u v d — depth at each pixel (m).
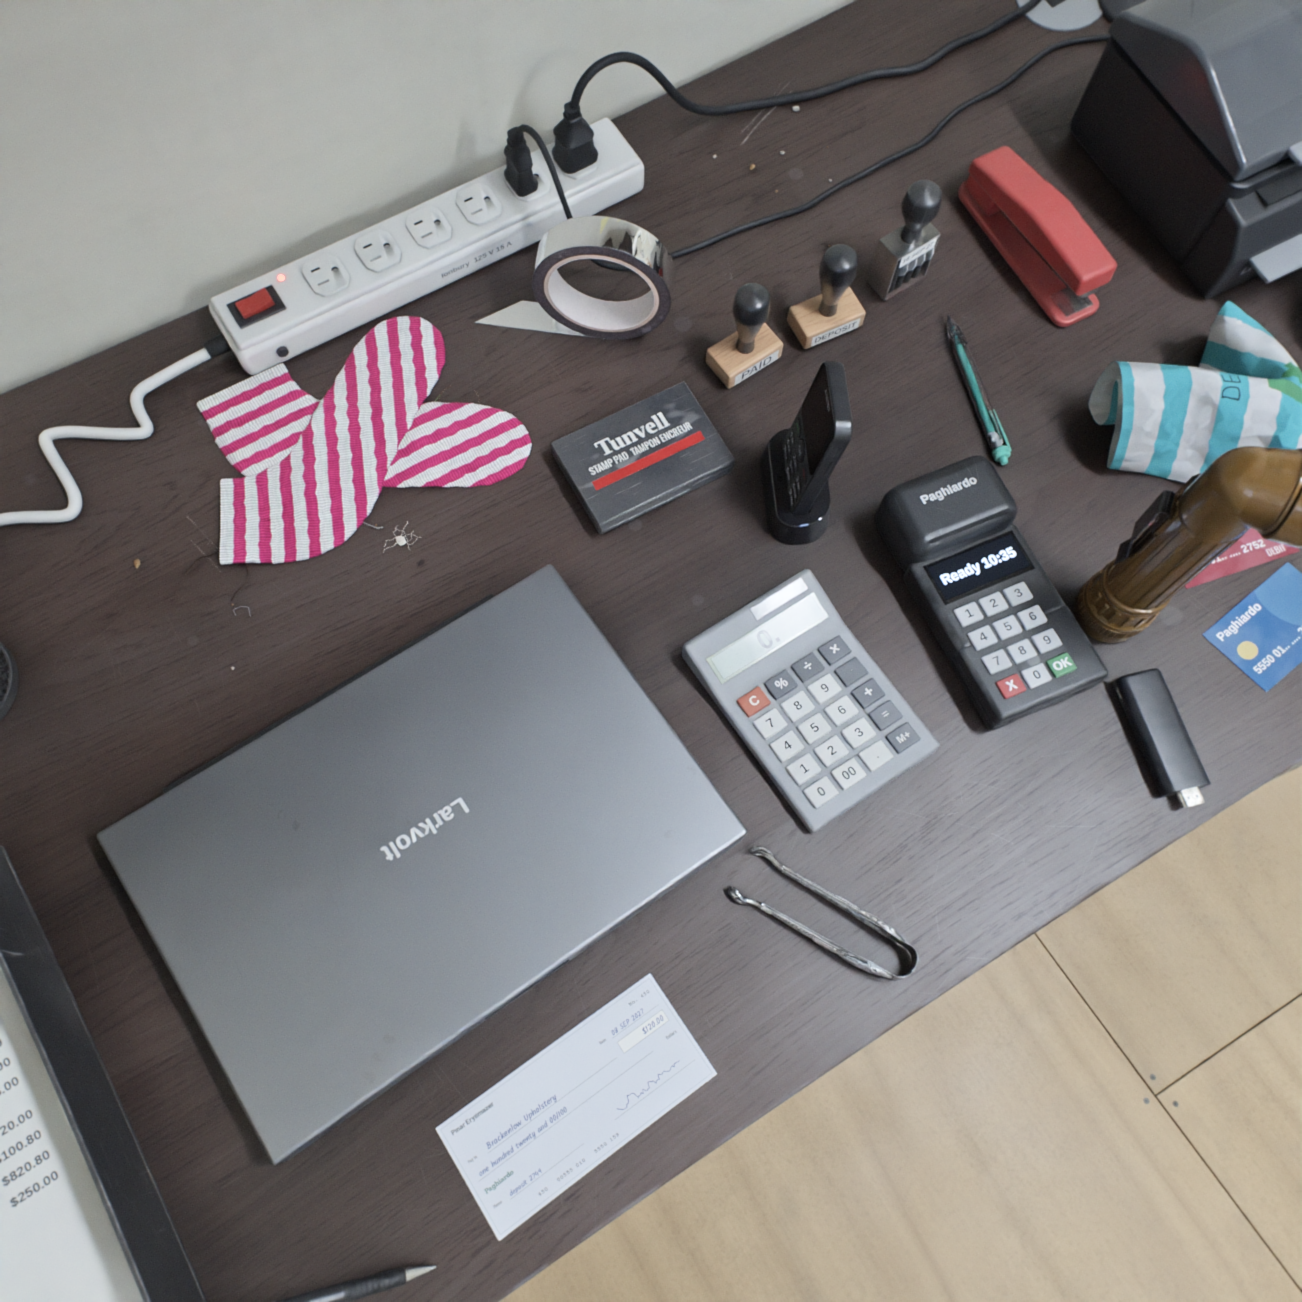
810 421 0.739
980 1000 1.401
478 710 0.729
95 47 0.680
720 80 0.947
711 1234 1.308
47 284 0.792
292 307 0.823
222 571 0.787
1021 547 0.770
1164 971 1.418
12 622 0.772
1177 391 0.774
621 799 0.711
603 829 0.704
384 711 0.728
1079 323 0.870
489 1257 0.645
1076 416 0.842
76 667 0.761
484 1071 0.678
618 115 0.950
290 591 0.783
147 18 0.682
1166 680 0.771
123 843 0.697
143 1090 0.672
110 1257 0.636
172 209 0.794
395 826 0.703
